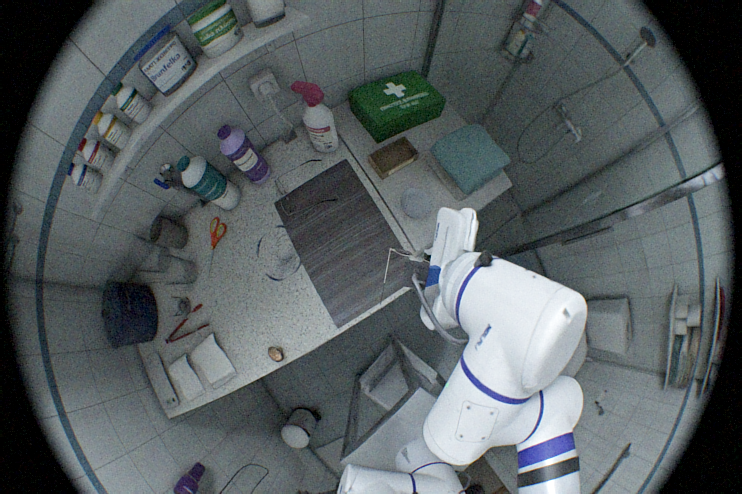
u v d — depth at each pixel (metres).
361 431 1.283
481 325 0.183
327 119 0.472
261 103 0.455
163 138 0.315
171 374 0.476
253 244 0.566
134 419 0.294
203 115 0.360
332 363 1.365
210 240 0.569
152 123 0.194
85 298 0.285
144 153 0.295
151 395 0.450
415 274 0.271
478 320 0.189
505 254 0.823
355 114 0.613
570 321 0.109
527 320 0.134
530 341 0.124
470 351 0.189
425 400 0.554
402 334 1.392
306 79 0.468
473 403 0.161
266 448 0.893
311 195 0.583
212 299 0.543
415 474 0.373
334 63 0.460
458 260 0.261
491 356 0.159
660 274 0.335
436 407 0.209
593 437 0.480
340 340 1.389
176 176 0.442
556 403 0.154
